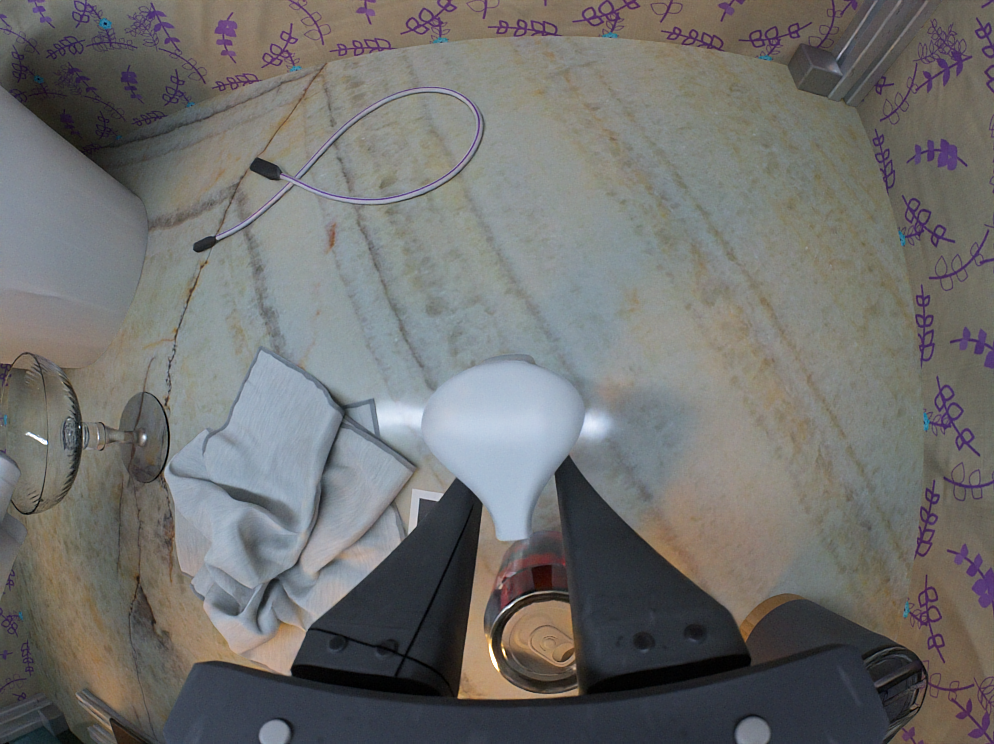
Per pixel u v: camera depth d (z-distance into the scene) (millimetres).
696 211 274
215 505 237
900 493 222
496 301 283
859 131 264
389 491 257
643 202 280
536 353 275
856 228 255
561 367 272
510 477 96
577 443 263
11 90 219
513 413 97
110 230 287
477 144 299
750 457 246
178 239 335
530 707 52
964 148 149
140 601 289
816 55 243
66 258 239
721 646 61
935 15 123
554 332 275
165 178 355
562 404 97
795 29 237
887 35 171
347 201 306
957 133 152
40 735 1095
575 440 100
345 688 58
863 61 210
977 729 77
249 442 291
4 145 148
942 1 108
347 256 303
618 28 294
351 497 273
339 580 257
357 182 313
